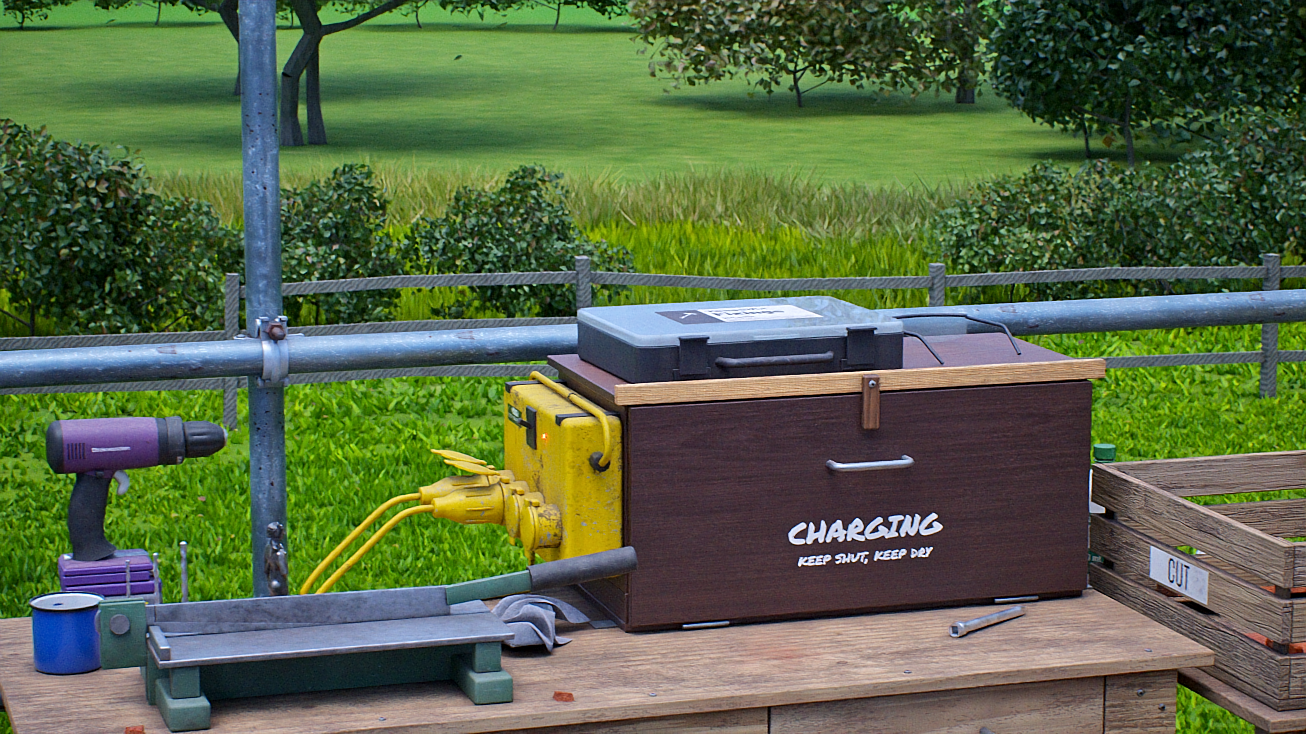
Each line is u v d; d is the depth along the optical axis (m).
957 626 3.458
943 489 3.547
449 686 3.234
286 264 25.858
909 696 3.285
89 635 3.283
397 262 26.375
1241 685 3.388
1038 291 28.441
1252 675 3.361
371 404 23.299
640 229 37.515
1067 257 27.504
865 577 3.534
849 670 3.301
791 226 37.364
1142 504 3.610
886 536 3.533
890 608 3.571
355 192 26.529
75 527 3.469
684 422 3.426
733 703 3.202
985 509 3.570
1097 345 26.714
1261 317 4.159
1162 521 3.560
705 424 3.435
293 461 21.064
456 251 26.300
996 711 3.323
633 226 37.935
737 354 3.481
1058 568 3.615
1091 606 3.596
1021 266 27.611
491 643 3.176
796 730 3.248
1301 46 49.393
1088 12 43.531
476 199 26.437
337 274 26.384
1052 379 3.568
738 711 3.223
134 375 3.664
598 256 26.308
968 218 28.383
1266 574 3.317
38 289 25.866
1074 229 29.133
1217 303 4.133
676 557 3.451
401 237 37.154
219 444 3.507
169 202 26.536
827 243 35.381
